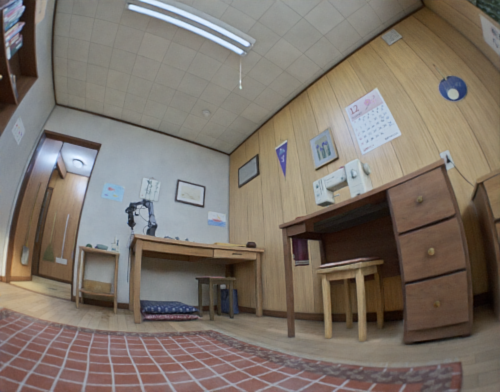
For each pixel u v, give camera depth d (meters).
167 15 1.267
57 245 2.946
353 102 1.669
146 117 2.533
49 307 0.950
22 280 1.401
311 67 1.967
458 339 0.405
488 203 0.486
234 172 3.266
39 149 1.664
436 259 0.602
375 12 1.211
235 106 2.531
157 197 2.531
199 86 2.178
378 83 1.454
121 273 1.949
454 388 0.178
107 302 1.713
